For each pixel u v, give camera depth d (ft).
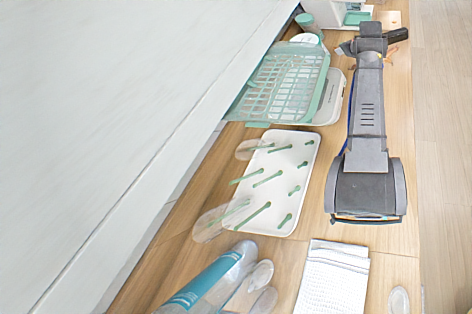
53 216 0.280
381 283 1.197
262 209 1.383
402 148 1.730
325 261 1.249
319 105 1.844
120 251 0.360
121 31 0.334
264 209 1.409
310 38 2.111
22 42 0.244
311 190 1.540
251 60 0.672
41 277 0.274
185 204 1.340
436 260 2.975
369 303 1.146
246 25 0.633
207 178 1.500
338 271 1.220
